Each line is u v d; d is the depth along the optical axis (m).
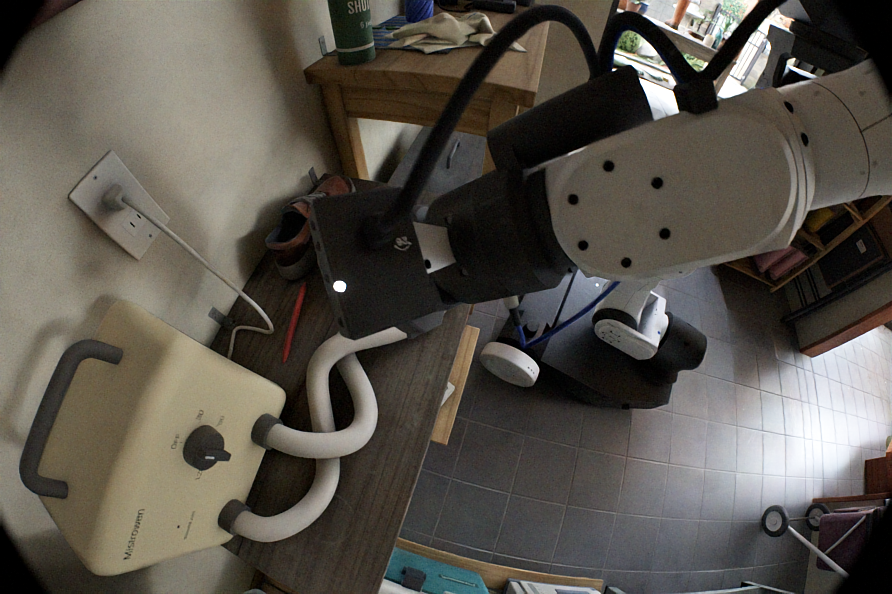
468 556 0.745
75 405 0.155
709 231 0.092
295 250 0.445
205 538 0.225
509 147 0.162
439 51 0.451
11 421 0.119
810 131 0.063
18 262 0.127
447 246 0.180
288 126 0.467
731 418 0.908
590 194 0.115
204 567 0.422
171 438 0.186
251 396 0.293
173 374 0.188
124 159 0.217
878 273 0.571
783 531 0.555
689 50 1.605
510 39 0.076
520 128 0.155
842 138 0.054
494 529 0.786
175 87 0.241
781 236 0.078
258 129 0.403
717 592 0.524
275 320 0.451
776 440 0.832
